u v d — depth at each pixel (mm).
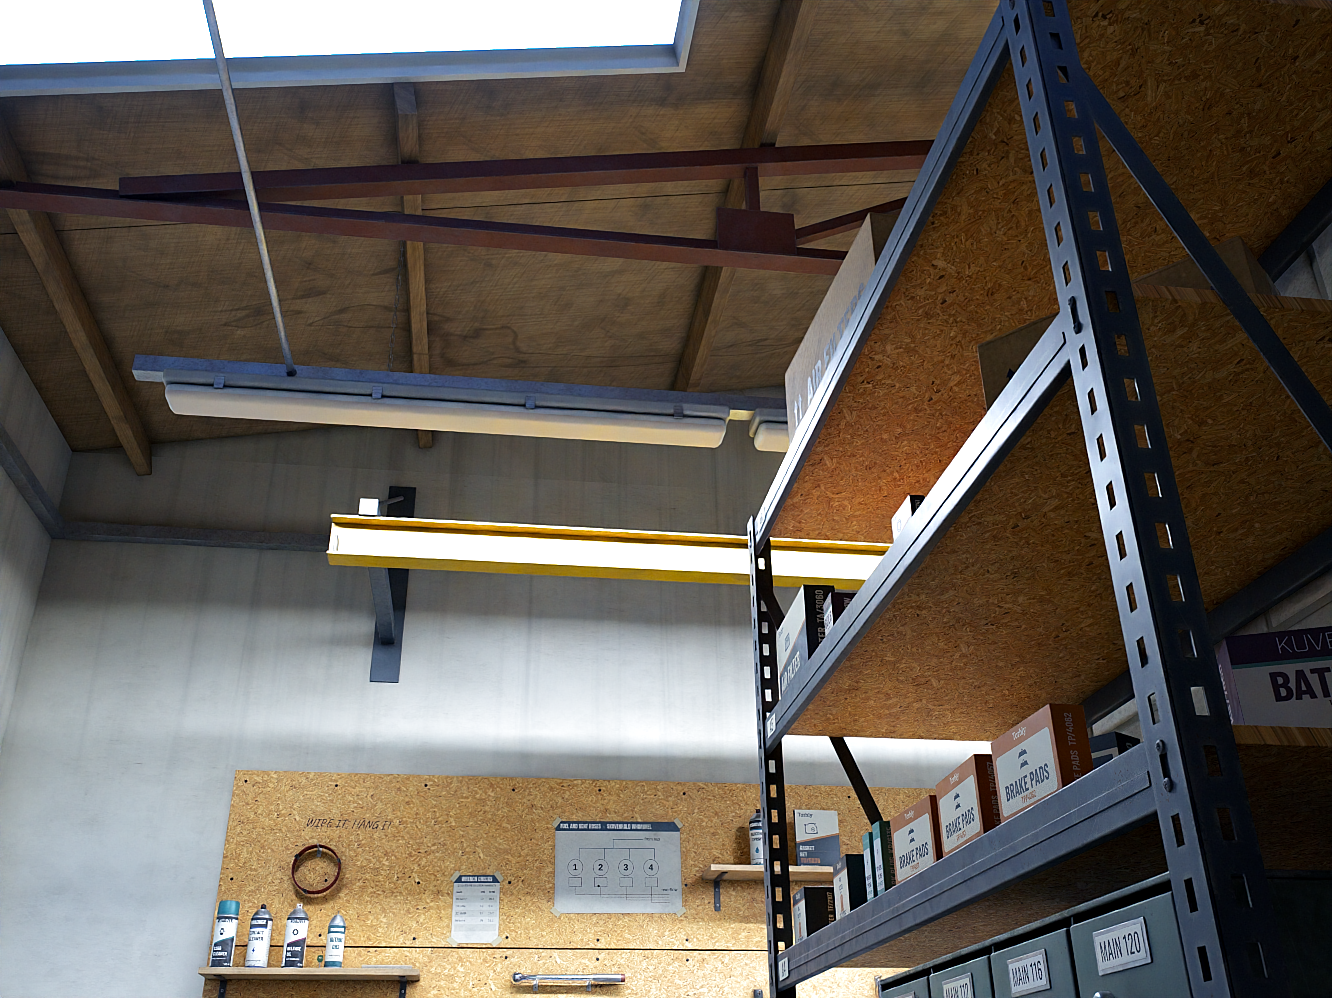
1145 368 875
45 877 3846
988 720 1849
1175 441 1105
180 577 4349
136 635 4233
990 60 1116
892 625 1499
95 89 3054
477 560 3430
